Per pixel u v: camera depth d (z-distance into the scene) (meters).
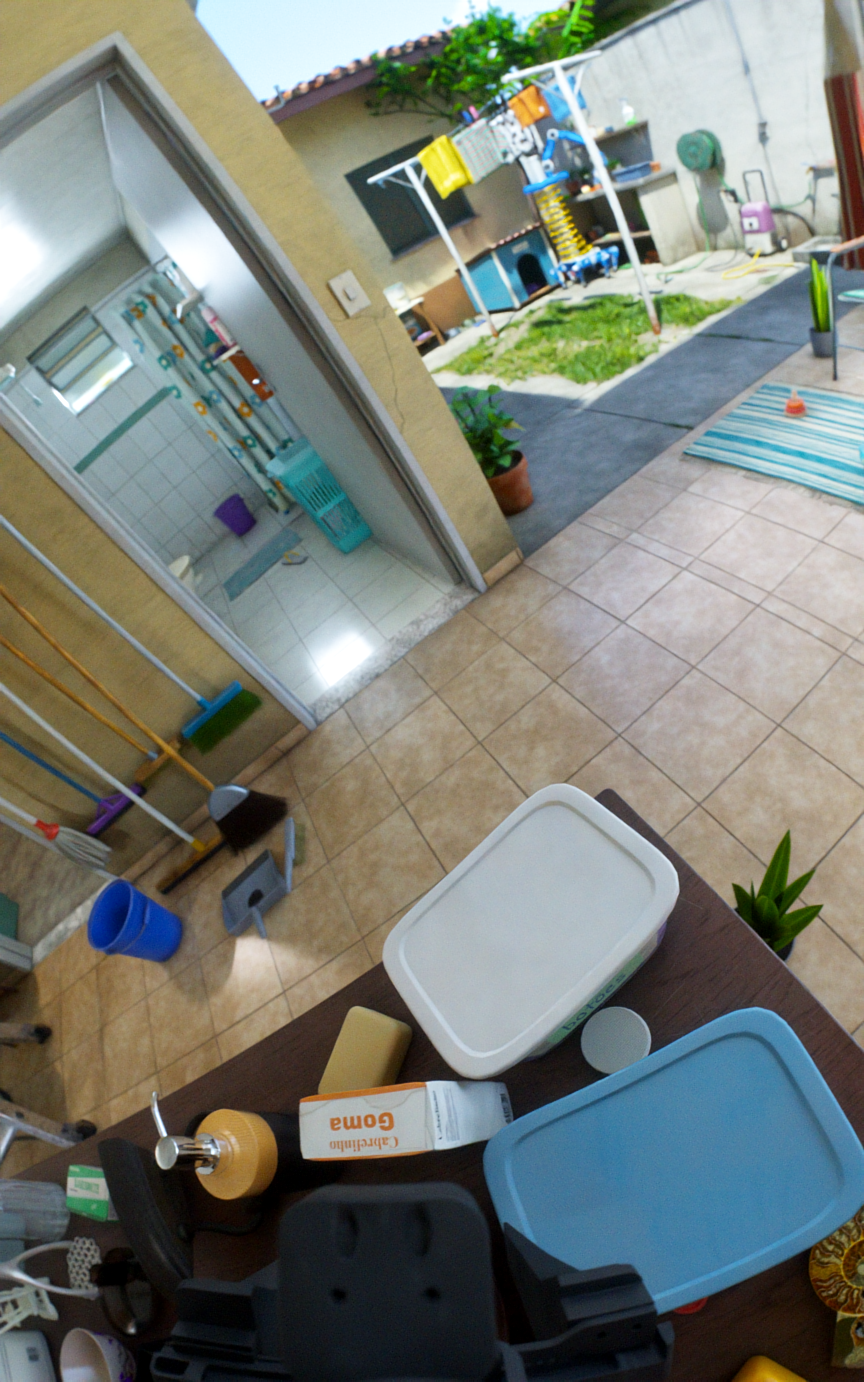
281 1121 0.343
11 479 1.146
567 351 3.128
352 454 1.878
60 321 2.775
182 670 1.676
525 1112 0.330
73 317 2.830
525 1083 0.344
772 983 0.296
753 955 0.315
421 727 1.743
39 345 2.803
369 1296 0.074
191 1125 0.418
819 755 1.019
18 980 2.095
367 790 1.700
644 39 2.021
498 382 3.322
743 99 1.970
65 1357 0.266
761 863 0.972
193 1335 0.101
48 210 1.586
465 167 2.335
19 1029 1.675
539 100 1.784
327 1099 0.276
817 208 2.272
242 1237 0.348
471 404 1.909
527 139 2.336
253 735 1.931
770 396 1.803
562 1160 0.226
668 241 3.348
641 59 2.192
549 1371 0.092
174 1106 0.471
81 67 0.620
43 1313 0.338
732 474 1.672
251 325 1.583
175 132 0.838
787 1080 0.194
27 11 0.475
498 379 3.387
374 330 1.319
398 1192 0.096
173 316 2.457
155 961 1.721
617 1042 0.316
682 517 1.682
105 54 0.623
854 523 1.272
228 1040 1.376
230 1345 0.099
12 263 1.809
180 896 1.859
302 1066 0.439
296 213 1.050
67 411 3.149
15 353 2.754
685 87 2.185
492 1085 0.326
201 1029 1.445
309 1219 0.086
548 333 3.524
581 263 3.910
